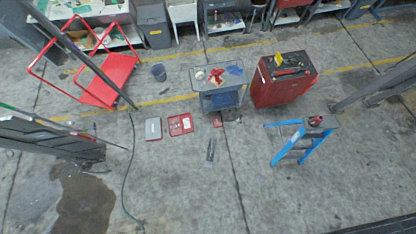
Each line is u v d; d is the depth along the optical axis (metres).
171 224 2.303
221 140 2.785
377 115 2.953
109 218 2.340
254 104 2.906
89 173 2.585
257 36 3.765
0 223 2.332
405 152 2.691
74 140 1.843
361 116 2.947
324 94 3.135
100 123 2.923
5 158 2.693
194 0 3.121
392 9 4.022
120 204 2.408
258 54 3.548
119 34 3.361
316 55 3.525
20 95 3.161
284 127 2.872
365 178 2.534
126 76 3.088
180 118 2.940
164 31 3.212
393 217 2.334
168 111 3.010
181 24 3.868
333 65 3.412
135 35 3.473
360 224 2.299
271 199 2.420
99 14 2.741
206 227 2.286
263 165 2.616
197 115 2.974
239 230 2.270
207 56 3.533
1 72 3.377
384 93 2.763
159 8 3.135
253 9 3.885
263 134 2.823
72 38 3.407
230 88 2.264
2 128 1.320
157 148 2.736
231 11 3.819
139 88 3.215
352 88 3.184
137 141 2.786
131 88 3.216
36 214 2.376
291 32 3.809
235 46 3.645
